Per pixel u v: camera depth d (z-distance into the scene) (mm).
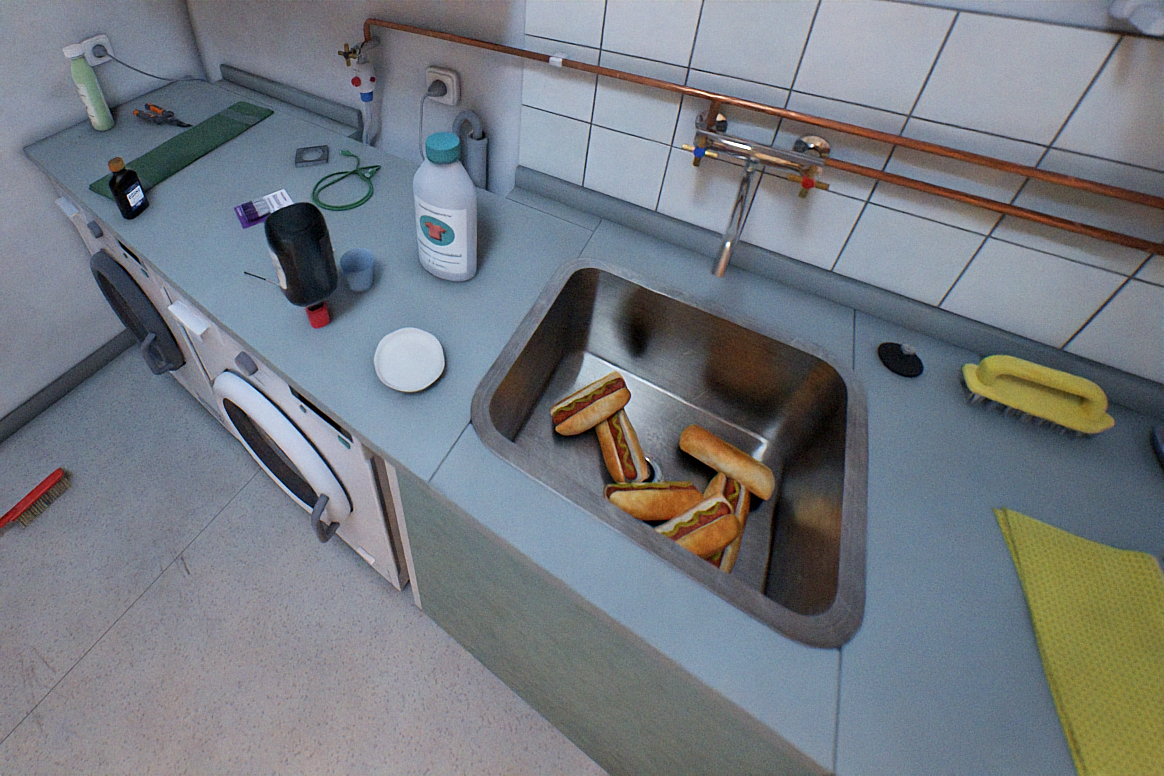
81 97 1412
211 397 1436
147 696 1028
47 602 1177
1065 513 521
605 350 985
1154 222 532
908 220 700
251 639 1116
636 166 945
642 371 949
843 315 785
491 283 903
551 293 871
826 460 650
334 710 1006
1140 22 451
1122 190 523
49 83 1419
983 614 458
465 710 998
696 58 792
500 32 1004
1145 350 584
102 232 1273
